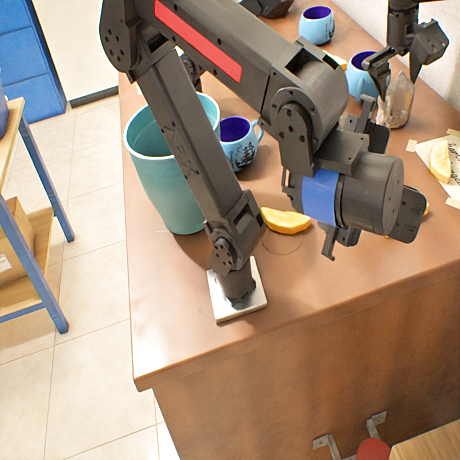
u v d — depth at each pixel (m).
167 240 0.780
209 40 0.407
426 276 0.648
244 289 0.639
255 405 0.748
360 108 0.955
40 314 1.952
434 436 0.494
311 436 0.874
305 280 0.670
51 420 1.601
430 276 0.650
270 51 0.390
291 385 0.742
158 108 0.521
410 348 0.778
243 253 0.560
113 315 1.879
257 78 0.392
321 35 1.156
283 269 0.691
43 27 2.842
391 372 0.810
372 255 0.680
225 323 0.642
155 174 0.672
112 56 0.501
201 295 0.684
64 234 2.209
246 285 0.638
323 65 0.384
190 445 0.767
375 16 1.166
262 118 0.412
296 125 0.374
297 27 1.293
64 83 3.073
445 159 0.777
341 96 0.387
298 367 0.716
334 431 0.889
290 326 0.629
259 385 0.715
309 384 0.756
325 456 0.948
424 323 0.742
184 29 0.423
